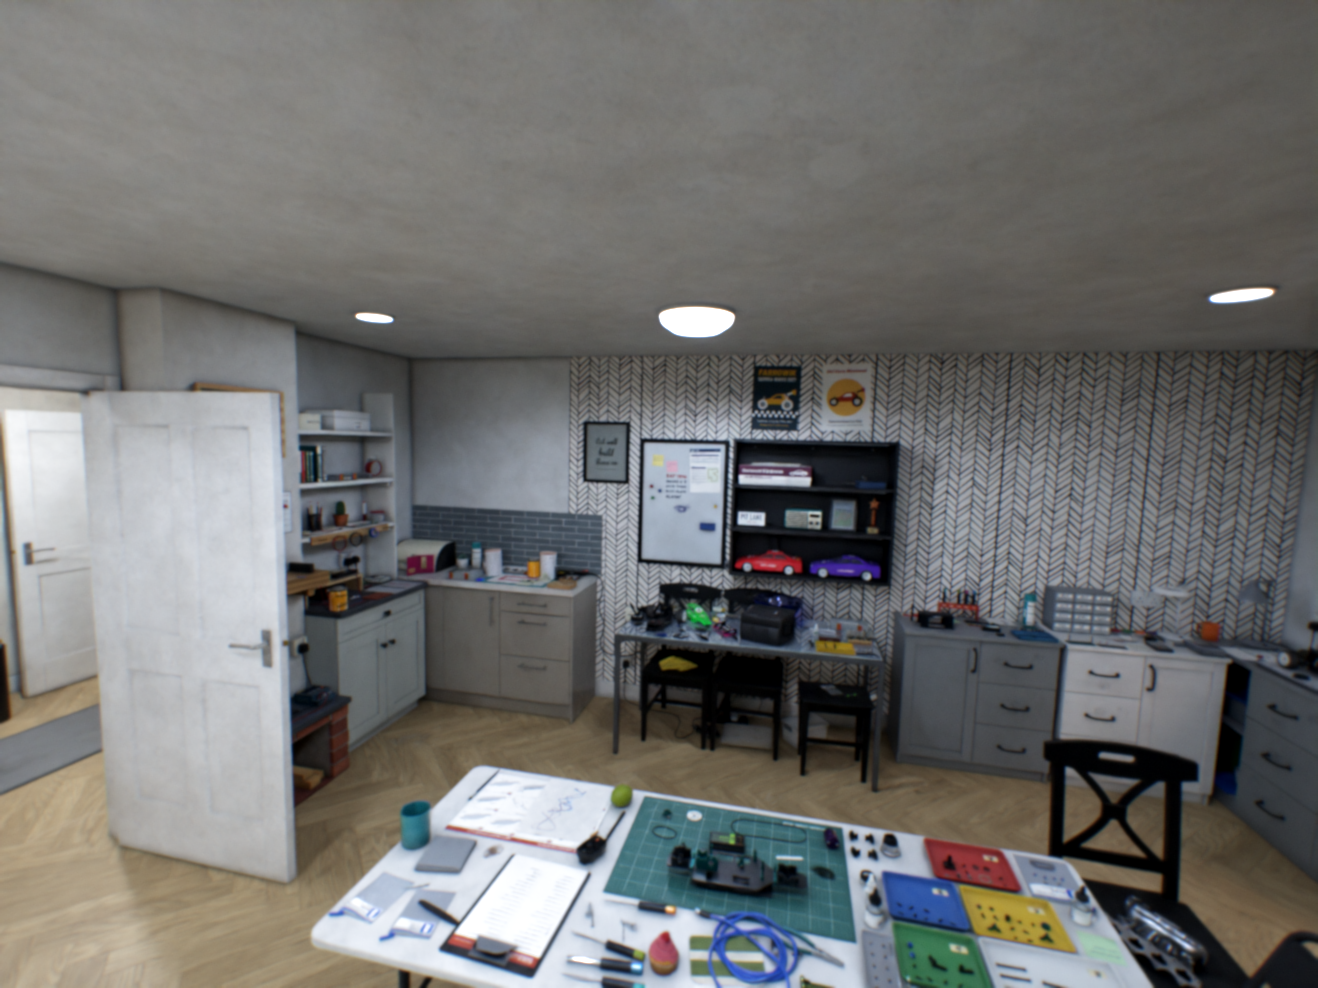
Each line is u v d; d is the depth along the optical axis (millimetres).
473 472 4445
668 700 3896
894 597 3840
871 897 1390
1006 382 3586
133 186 1469
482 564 4491
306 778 3113
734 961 1282
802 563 3947
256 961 2093
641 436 4128
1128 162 1220
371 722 3580
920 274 2029
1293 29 832
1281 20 816
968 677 3381
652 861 1582
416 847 1606
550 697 3932
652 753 3573
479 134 1176
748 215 1552
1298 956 1336
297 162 1317
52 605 4194
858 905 1452
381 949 1292
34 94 1076
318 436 3633
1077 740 1979
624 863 1572
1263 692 2919
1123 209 1453
